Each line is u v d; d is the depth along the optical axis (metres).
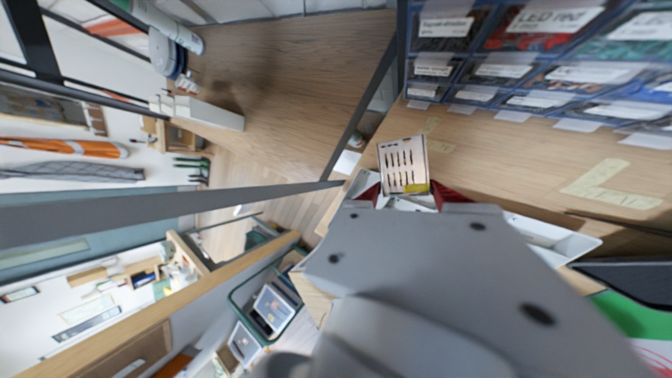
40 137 1.328
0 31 1.004
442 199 0.108
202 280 0.886
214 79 0.394
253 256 1.165
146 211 0.099
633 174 0.140
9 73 0.351
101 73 1.361
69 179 1.534
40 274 1.865
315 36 0.240
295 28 0.254
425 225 0.080
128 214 0.093
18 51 1.075
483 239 0.065
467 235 0.068
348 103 0.237
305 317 1.952
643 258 0.130
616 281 0.153
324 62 0.242
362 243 0.079
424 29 0.106
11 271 1.718
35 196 1.536
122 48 0.836
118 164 1.787
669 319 0.146
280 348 2.497
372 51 0.206
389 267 0.063
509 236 0.063
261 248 1.270
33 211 0.066
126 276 2.472
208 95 0.423
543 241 0.176
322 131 0.270
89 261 2.154
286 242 1.444
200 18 0.368
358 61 0.217
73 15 0.654
